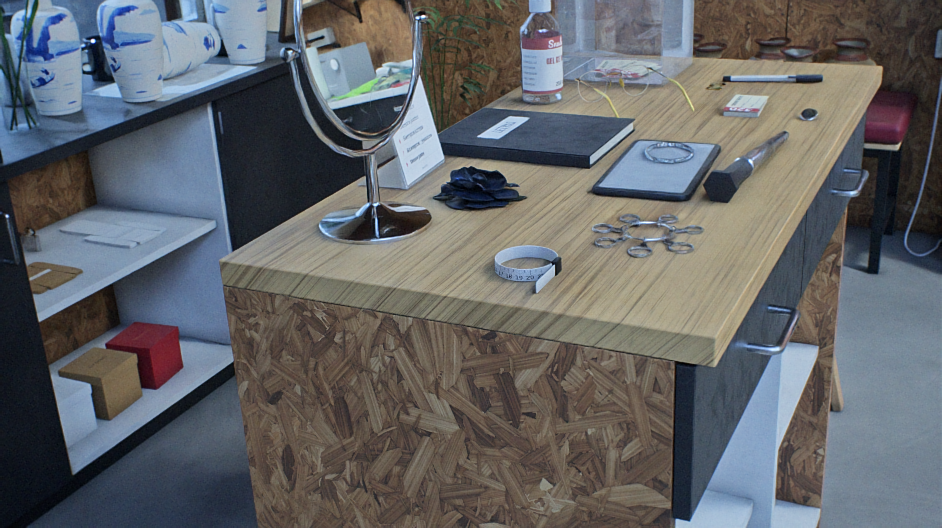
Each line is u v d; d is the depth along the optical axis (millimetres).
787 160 1298
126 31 2298
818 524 2030
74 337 2780
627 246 1075
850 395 2557
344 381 1082
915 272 3179
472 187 1219
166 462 2440
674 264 1028
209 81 2537
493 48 3872
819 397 1936
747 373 1117
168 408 2587
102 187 2762
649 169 1268
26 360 2110
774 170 1266
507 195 1208
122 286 2863
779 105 1525
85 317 2805
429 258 1072
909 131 3358
